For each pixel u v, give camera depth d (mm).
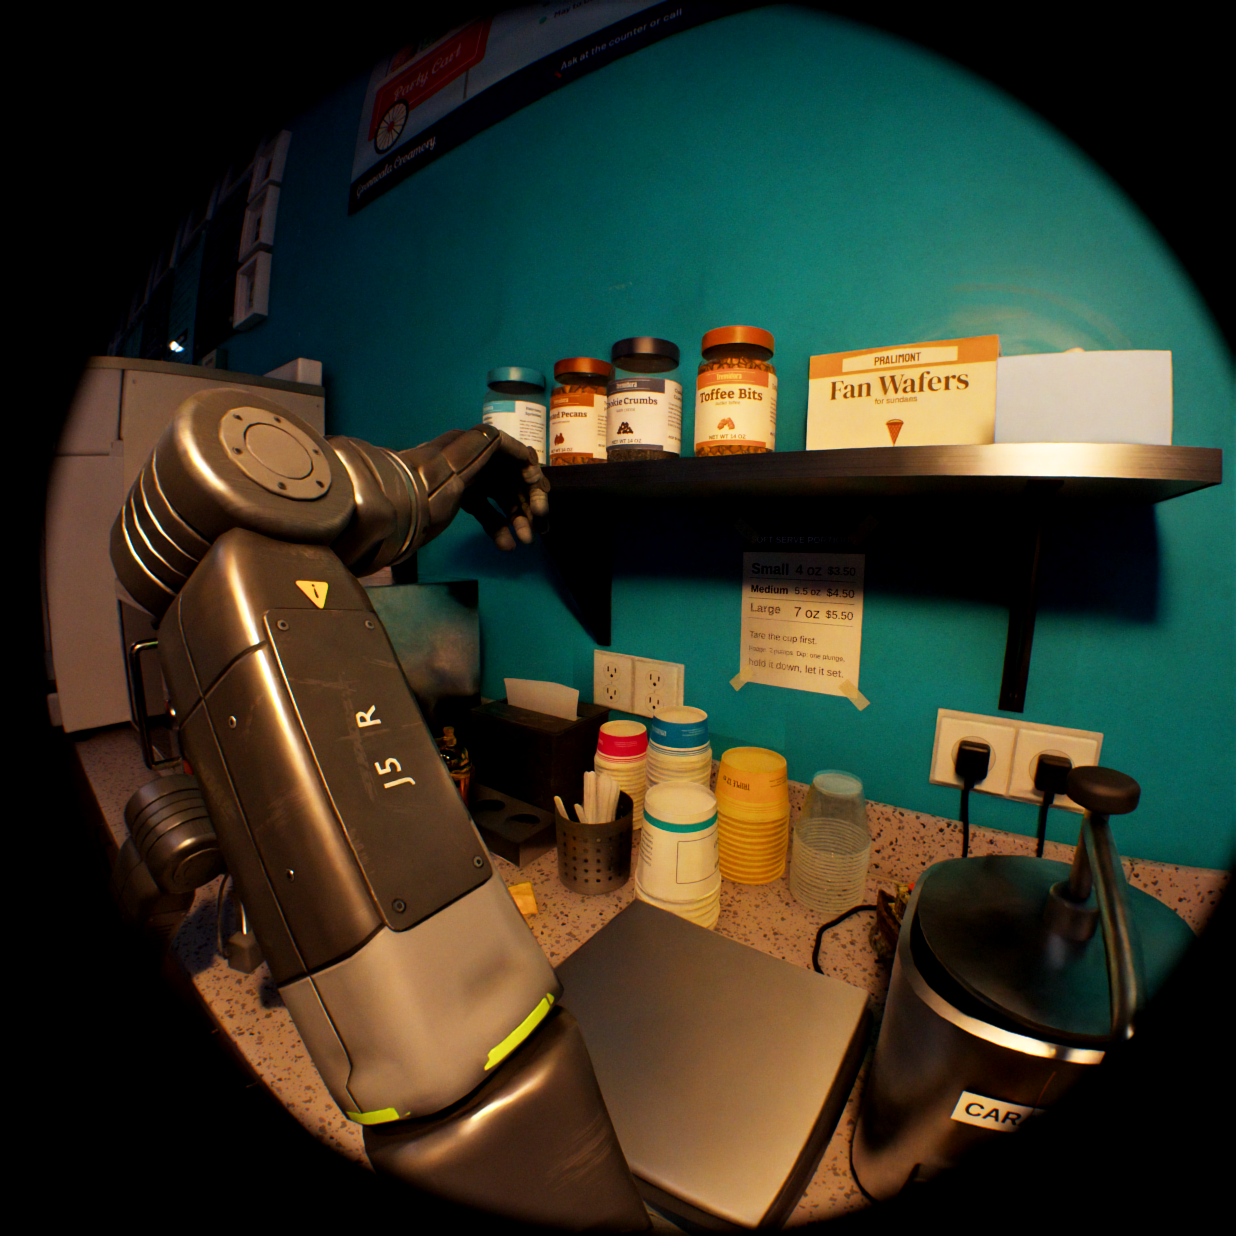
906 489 572
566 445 711
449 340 1088
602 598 923
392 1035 118
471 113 991
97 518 943
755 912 633
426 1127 116
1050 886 334
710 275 767
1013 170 543
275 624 150
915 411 550
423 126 1077
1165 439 340
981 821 647
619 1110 314
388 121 1151
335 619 170
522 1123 120
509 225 969
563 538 828
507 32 914
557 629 1002
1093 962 259
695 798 619
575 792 728
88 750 920
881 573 687
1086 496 519
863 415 582
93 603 952
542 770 819
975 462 412
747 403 582
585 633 966
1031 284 556
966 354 516
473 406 1065
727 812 691
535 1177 115
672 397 639
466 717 930
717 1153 285
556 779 812
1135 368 345
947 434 535
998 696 626
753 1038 374
